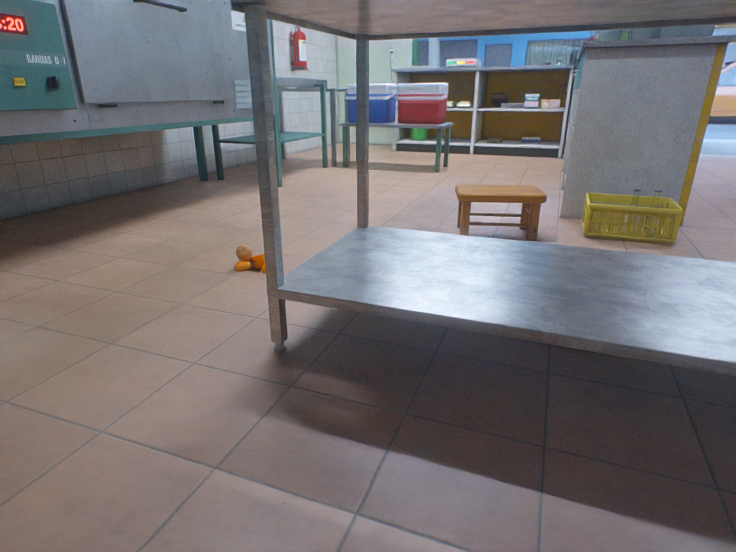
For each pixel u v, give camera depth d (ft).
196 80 8.821
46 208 9.783
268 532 2.663
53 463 3.166
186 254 7.166
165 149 12.512
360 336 4.767
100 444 3.330
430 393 3.870
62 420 3.574
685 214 9.376
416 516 2.759
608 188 8.771
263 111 3.703
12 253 7.217
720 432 3.442
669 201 8.127
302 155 18.063
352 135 21.904
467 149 18.226
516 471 3.083
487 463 3.148
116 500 2.877
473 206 10.091
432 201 10.556
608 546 2.585
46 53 6.107
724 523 2.728
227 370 4.195
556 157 17.198
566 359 4.358
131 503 2.856
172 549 2.570
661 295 4.068
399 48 19.912
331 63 20.598
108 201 10.579
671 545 2.595
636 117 8.257
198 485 2.980
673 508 2.821
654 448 3.285
